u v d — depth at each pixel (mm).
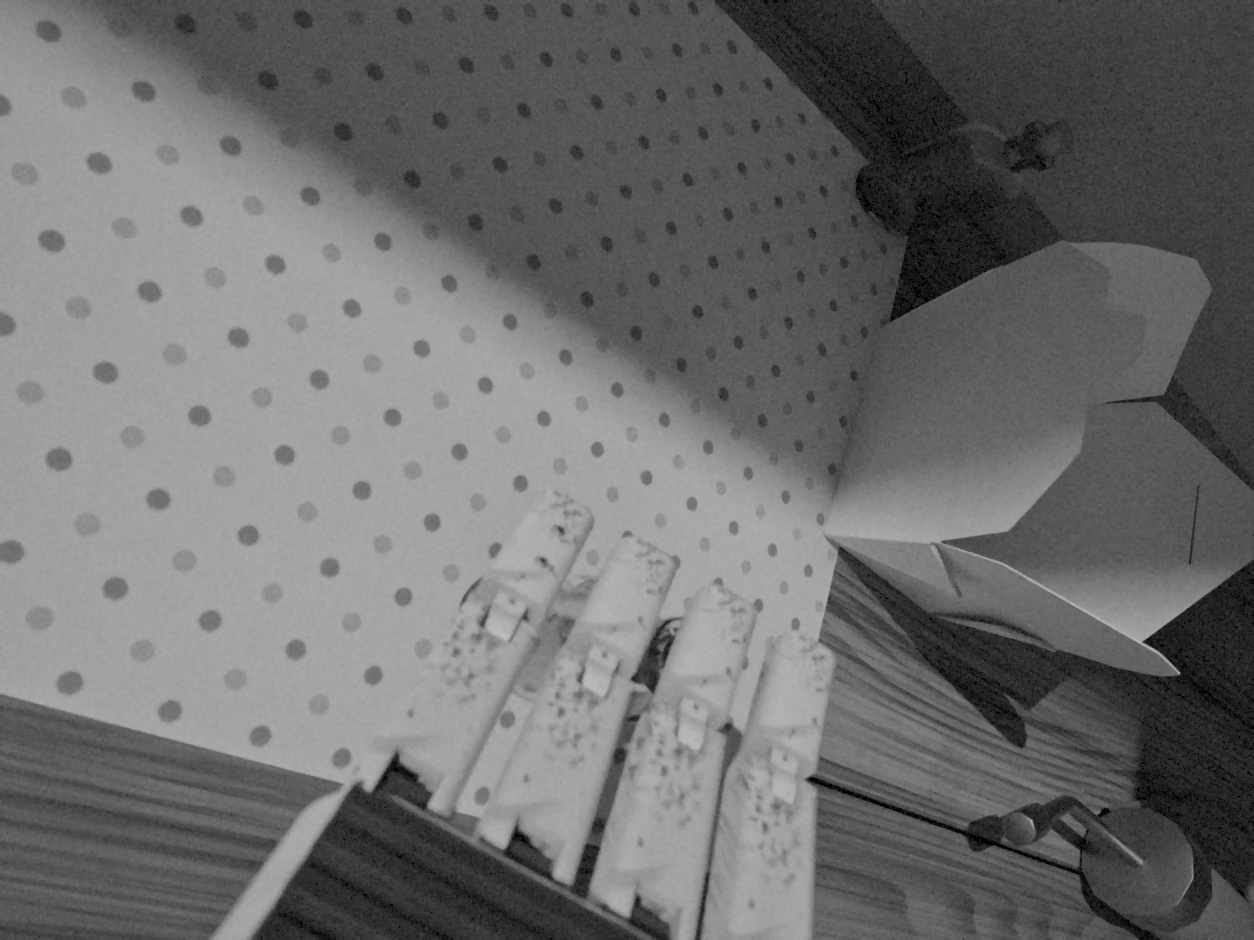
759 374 360
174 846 214
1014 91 424
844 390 395
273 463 236
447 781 123
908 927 397
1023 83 418
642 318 323
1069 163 455
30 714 198
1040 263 343
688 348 336
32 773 197
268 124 242
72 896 199
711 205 351
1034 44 397
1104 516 396
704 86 354
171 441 220
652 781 141
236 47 238
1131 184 455
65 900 198
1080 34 385
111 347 213
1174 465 388
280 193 243
